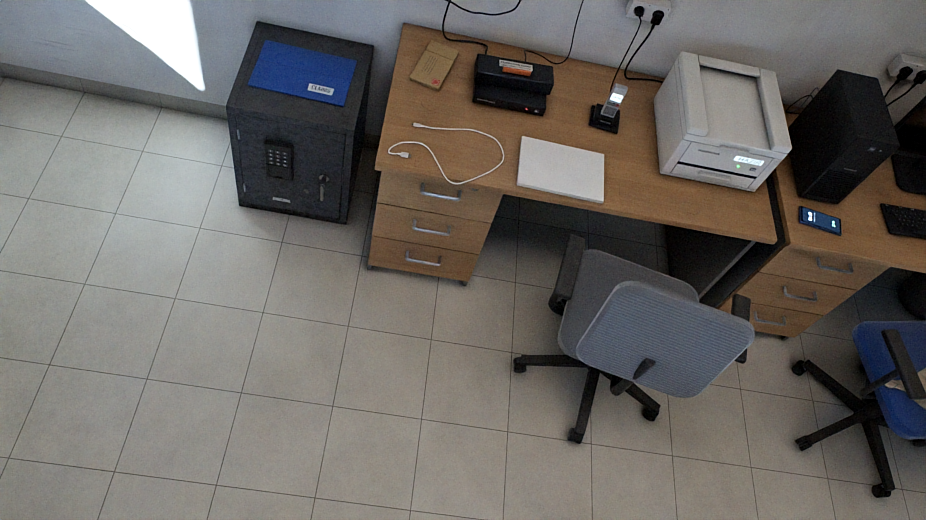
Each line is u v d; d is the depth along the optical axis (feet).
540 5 8.332
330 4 8.560
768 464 9.218
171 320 8.662
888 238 8.368
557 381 9.250
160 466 7.768
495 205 8.039
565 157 7.969
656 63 8.915
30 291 8.508
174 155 9.924
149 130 10.063
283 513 7.763
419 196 8.012
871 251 8.202
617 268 8.418
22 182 9.245
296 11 8.687
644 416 9.193
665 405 9.375
